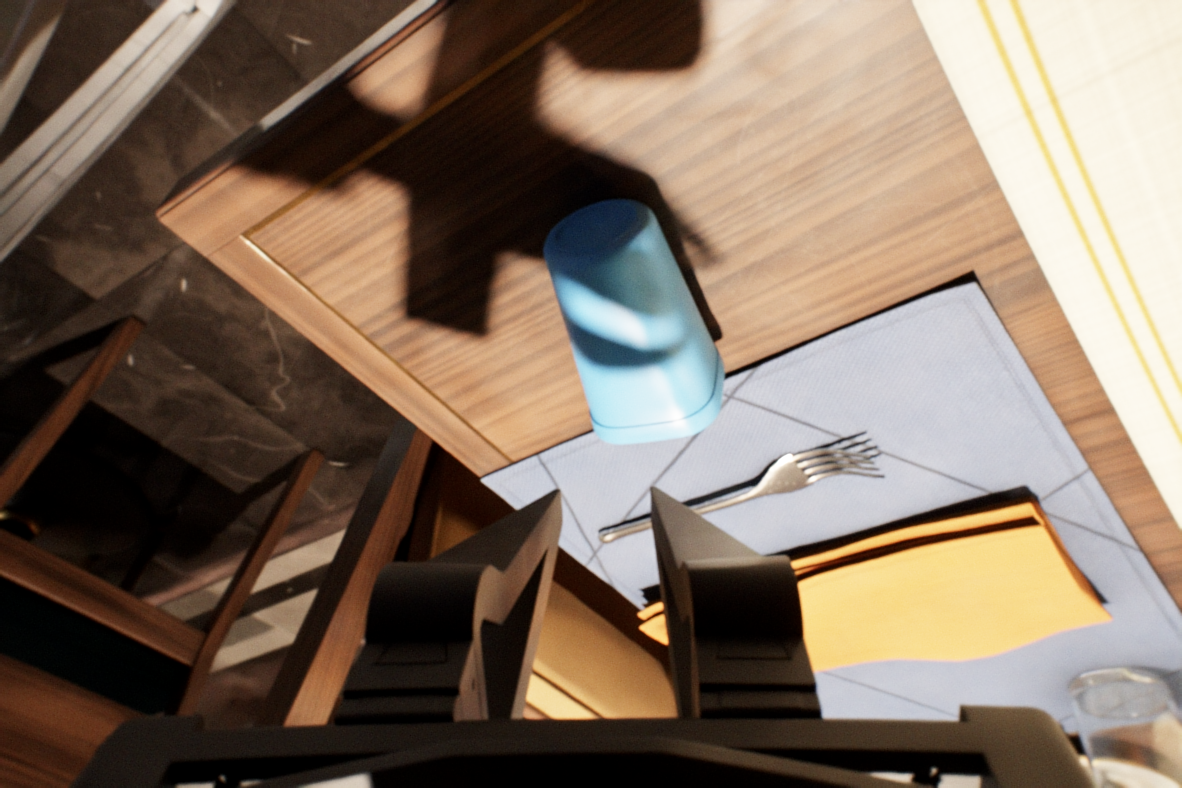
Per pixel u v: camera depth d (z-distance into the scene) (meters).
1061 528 0.536
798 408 0.484
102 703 1.317
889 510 0.540
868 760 0.138
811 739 0.140
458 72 0.367
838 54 0.348
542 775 0.123
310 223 0.428
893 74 0.352
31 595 1.364
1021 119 0.360
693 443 0.513
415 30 0.358
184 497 1.923
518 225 0.418
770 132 0.373
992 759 0.136
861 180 0.385
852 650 0.639
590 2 0.342
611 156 0.387
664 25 0.346
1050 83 0.349
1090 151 0.367
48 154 0.809
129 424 1.763
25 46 0.403
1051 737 0.140
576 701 0.691
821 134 0.372
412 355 0.485
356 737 0.144
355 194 0.414
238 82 1.223
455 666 0.156
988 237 0.401
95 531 1.991
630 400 0.408
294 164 0.406
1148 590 0.567
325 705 0.582
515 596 0.191
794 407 0.484
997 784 0.132
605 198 0.403
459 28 0.354
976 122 0.362
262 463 1.818
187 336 1.577
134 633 1.438
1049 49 0.340
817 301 0.434
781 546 0.576
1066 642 0.622
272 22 1.160
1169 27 0.333
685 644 0.200
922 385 0.464
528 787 0.124
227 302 1.511
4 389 1.718
